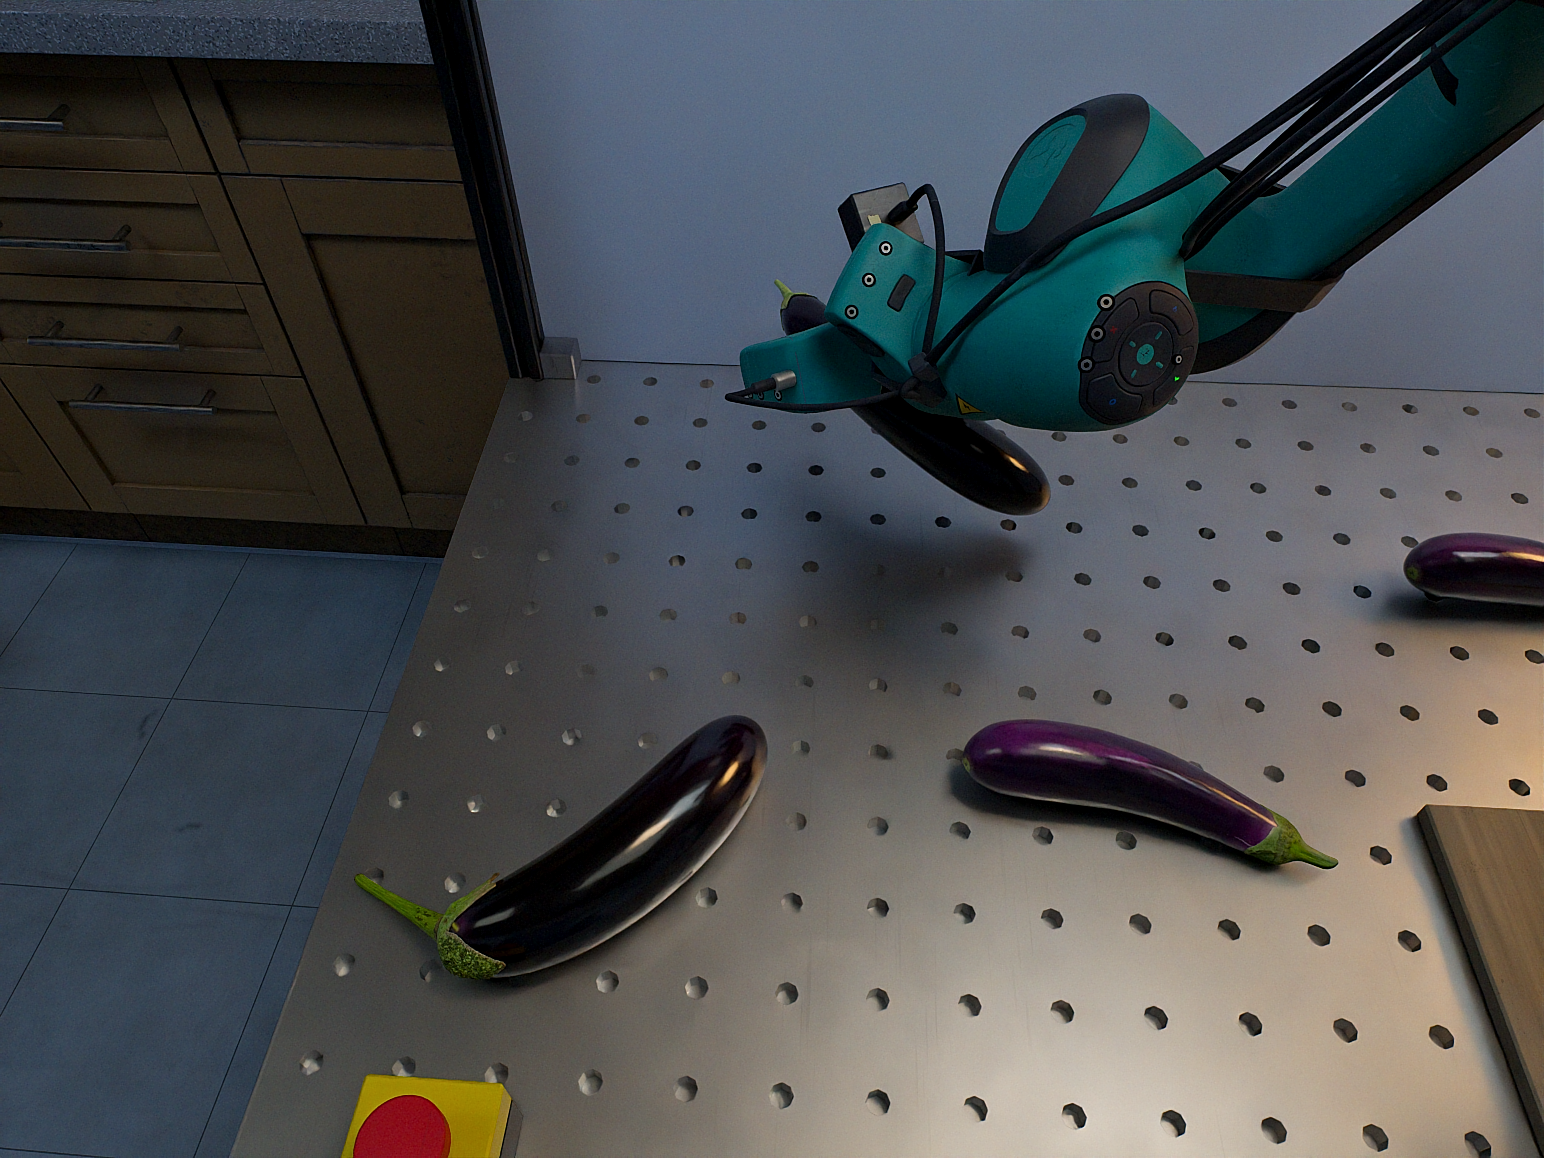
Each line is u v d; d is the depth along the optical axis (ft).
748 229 2.778
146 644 5.497
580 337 3.077
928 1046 1.862
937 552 2.626
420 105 3.692
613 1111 1.798
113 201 4.081
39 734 5.143
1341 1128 1.771
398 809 2.175
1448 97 1.625
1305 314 2.856
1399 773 2.208
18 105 3.814
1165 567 2.587
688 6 2.370
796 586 2.558
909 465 2.831
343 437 4.895
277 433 4.946
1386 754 2.238
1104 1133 1.769
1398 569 2.575
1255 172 1.388
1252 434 2.899
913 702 2.335
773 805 2.173
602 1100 1.809
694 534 2.674
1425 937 1.981
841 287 2.034
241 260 4.206
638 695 2.354
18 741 5.118
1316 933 2.019
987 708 2.323
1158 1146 1.755
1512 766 2.217
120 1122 4.008
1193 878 2.061
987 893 2.045
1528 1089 1.776
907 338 2.052
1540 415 2.939
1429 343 2.898
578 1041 1.873
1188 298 1.711
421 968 1.964
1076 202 1.760
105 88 3.739
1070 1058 1.847
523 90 2.540
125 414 4.933
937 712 2.318
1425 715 2.301
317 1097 1.817
